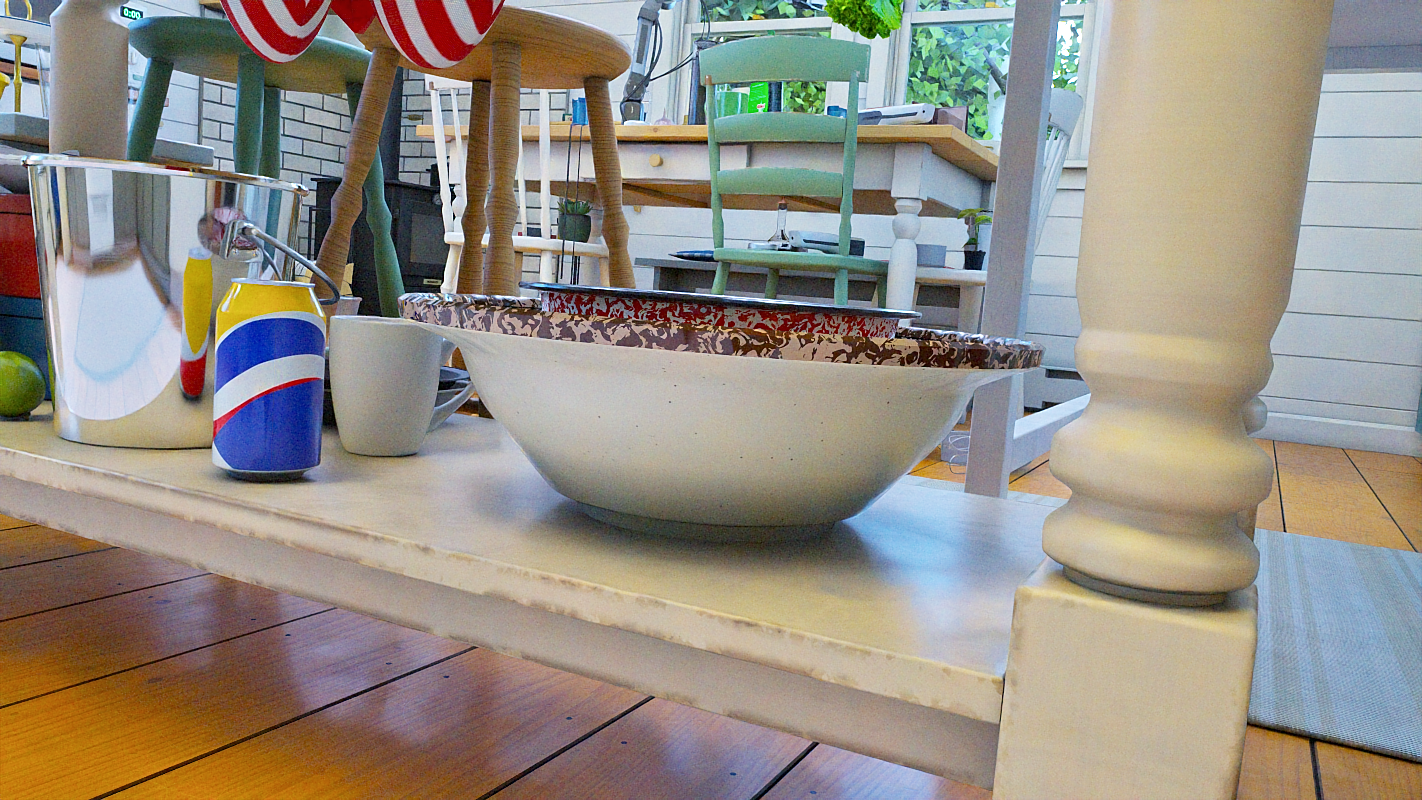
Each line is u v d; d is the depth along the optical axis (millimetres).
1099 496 407
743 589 519
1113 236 397
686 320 575
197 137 4270
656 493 580
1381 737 918
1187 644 384
